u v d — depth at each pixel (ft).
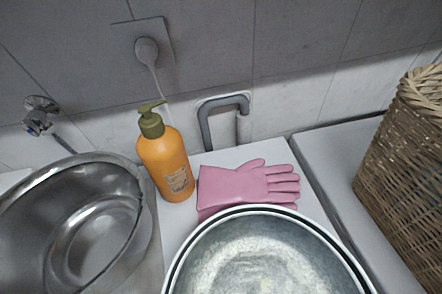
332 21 1.337
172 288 1.010
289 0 1.197
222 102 1.491
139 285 1.217
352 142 1.725
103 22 1.103
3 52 1.132
